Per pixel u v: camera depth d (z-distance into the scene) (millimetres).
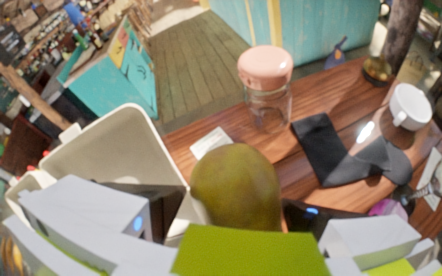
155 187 93
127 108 187
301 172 298
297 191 283
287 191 288
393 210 184
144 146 229
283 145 333
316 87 384
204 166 105
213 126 394
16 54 644
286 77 234
